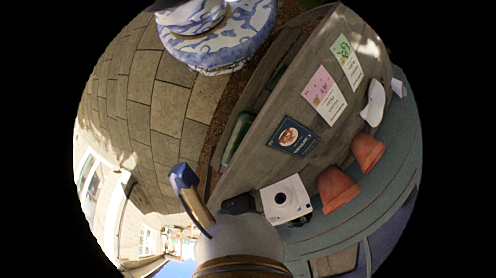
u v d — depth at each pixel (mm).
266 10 99
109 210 528
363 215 216
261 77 582
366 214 204
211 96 898
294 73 131
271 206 278
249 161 244
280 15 392
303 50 108
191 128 1075
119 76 369
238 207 306
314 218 442
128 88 547
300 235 462
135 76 509
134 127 873
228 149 805
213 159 980
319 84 140
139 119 838
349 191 210
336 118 190
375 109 157
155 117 892
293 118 185
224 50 179
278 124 191
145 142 1053
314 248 343
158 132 1016
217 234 59
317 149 250
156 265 1290
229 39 160
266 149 227
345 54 89
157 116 892
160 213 2975
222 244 50
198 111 970
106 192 660
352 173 343
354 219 248
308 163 289
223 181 283
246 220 78
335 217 342
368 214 194
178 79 721
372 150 164
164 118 930
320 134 218
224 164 904
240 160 238
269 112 174
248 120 665
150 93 710
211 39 151
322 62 114
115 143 885
